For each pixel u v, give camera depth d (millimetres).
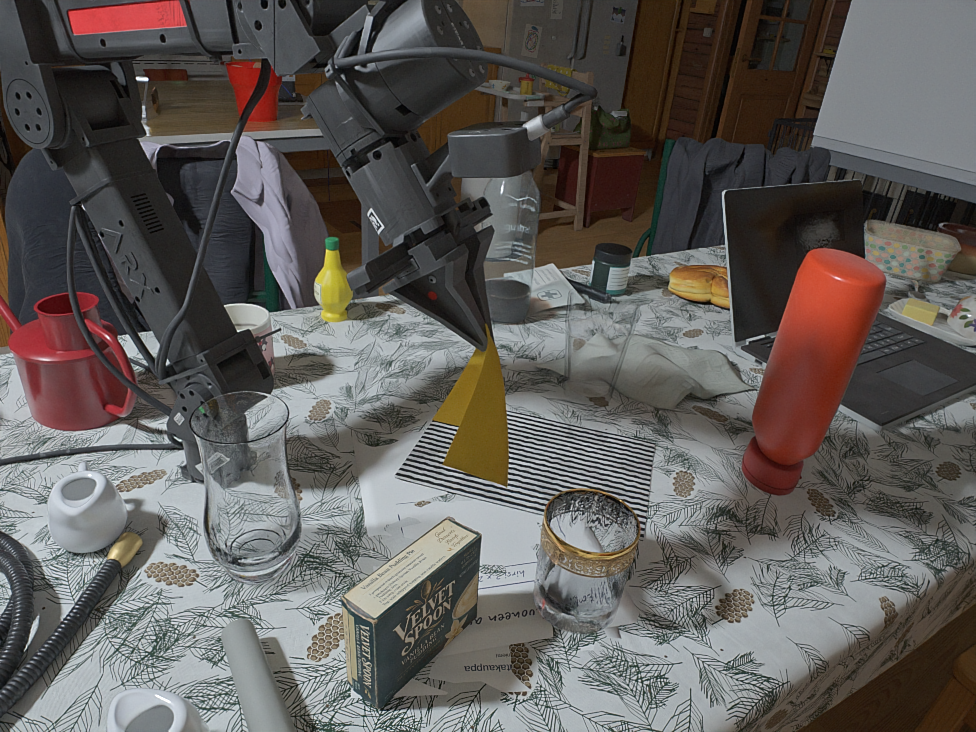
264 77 497
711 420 832
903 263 1381
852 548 641
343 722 450
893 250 1377
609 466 729
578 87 367
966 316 1077
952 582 673
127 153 547
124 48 465
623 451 756
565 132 3787
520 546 612
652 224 2004
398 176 424
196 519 607
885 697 1365
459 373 884
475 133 390
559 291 1115
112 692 454
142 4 443
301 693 467
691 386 848
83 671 465
